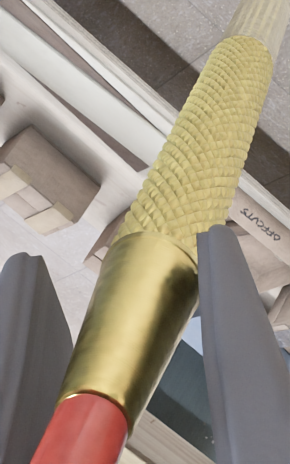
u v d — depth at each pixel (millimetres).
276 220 1611
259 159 1823
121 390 63
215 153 94
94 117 1613
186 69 1714
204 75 117
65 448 57
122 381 63
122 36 1730
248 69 117
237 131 102
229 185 93
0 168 1749
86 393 62
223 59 119
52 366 75
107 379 63
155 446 1312
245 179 1570
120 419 62
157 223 79
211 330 66
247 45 125
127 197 1818
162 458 1313
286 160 1782
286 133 1717
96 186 1823
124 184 1783
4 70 1672
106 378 63
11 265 75
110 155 1724
